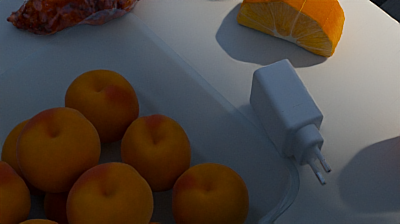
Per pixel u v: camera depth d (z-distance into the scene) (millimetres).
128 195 355
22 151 372
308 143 429
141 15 524
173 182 424
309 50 507
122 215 353
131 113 442
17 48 507
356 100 488
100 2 498
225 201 398
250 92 491
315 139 429
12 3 528
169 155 413
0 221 357
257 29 514
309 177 458
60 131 376
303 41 502
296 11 479
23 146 371
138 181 362
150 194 370
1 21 519
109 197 357
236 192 402
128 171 364
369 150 469
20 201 365
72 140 371
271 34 512
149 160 412
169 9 527
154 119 423
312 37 494
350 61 505
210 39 513
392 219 444
